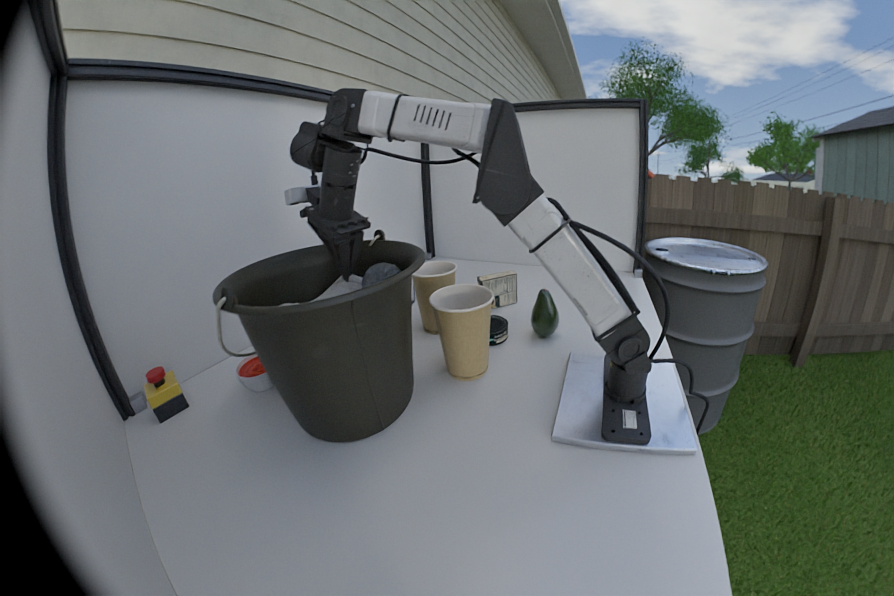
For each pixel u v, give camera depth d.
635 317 0.330
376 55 1.035
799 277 1.296
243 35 0.489
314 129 0.333
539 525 0.217
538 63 3.744
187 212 0.342
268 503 0.182
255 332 0.228
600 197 0.992
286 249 0.595
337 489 0.232
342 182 0.348
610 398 0.377
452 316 0.422
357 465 0.273
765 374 1.299
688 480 0.238
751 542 0.478
